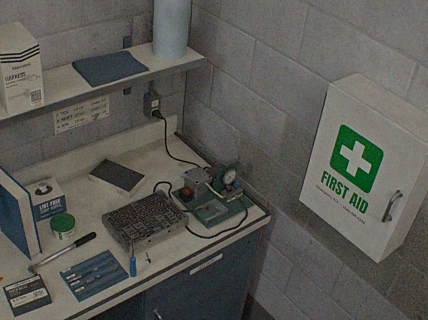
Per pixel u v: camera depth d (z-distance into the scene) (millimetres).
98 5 1694
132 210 1787
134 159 2118
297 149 1767
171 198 1941
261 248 2153
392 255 1566
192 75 2127
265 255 2147
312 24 1515
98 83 1607
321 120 1437
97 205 1882
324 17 1468
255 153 1966
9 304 1461
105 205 1886
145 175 2045
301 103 1674
